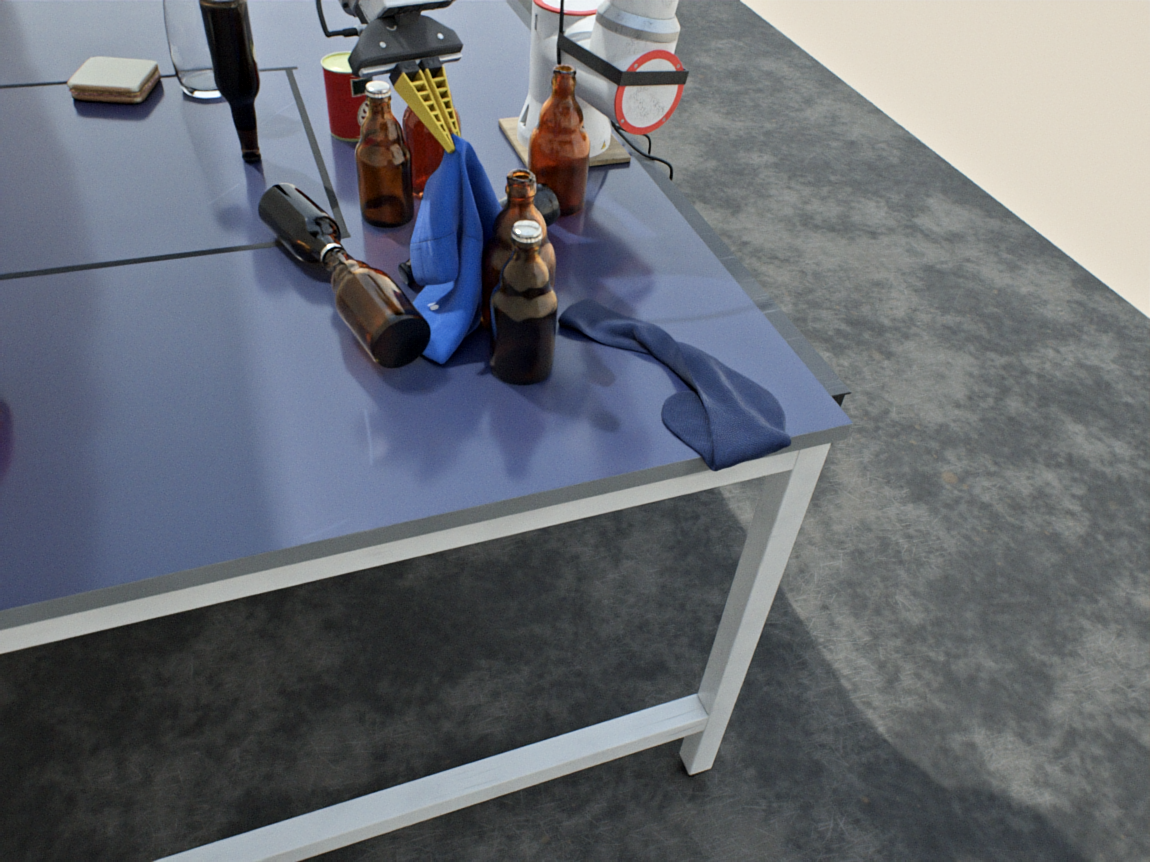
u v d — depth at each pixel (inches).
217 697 65.06
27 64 60.16
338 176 52.74
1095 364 102.04
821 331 102.67
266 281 44.83
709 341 44.03
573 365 41.93
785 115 143.77
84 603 31.50
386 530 34.43
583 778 62.76
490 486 36.09
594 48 48.49
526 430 38.57
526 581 74.47
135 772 60.74
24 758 60.88
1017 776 65.34
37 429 36.47
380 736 63.85
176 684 65.55
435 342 41.11
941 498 84.98
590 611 72.81
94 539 32.78
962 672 71.32
